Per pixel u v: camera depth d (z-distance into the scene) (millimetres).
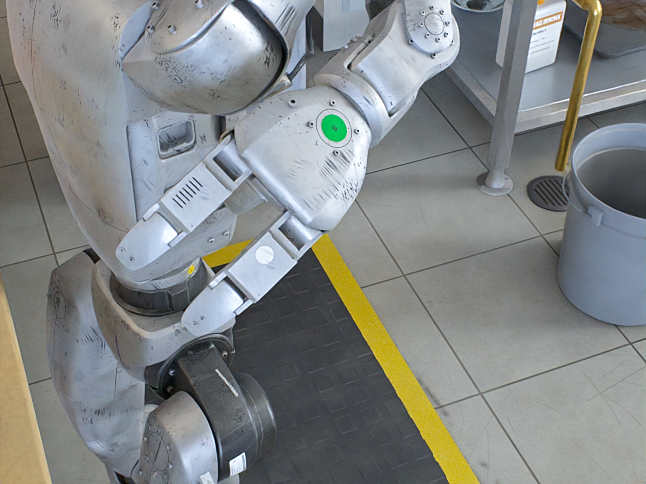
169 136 769
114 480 1321
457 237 2160
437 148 2384
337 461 1739
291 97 610
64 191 890
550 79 2280
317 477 1715
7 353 800
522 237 2162
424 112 2488
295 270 2075
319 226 601
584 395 1854
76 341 1085
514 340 1949
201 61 645
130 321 949
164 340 943
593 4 1937
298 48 2052
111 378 1143
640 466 1744
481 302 2021
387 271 2082
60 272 1082
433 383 1870
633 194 2063
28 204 2221
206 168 585
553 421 1811
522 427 1800
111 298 971
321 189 600
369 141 635
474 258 2113
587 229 1868
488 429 1796
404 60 650
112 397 1170
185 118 754
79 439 1771
